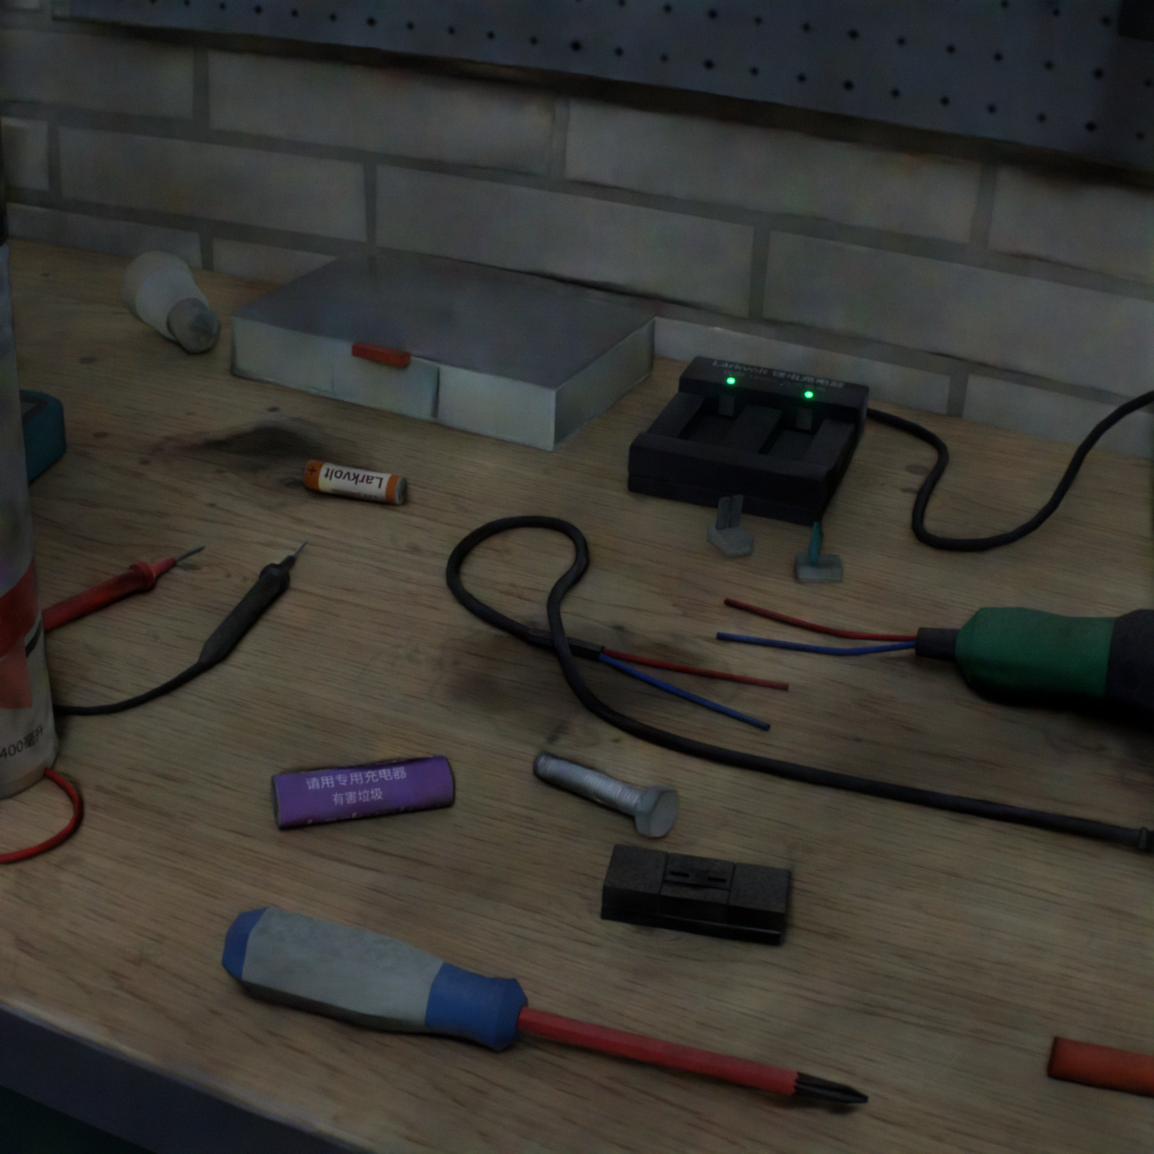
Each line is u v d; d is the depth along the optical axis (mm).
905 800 646
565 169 1024
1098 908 595
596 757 666
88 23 1112
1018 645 687
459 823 626
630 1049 509
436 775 623
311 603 758
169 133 1124
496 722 684
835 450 870
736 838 625
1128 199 898
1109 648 673
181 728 669
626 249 1029
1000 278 946
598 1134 496
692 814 637
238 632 722
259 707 685
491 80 1018
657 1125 501
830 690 715
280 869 597
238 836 612
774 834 628
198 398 947
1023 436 953
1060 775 667
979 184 931
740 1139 497
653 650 737
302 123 1078
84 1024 525
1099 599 793
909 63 892
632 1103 508
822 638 751
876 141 944
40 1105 573
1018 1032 539
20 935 558
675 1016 542
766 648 742
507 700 698
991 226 937
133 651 716
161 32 1093
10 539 587
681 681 716
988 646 692
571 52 964
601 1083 515
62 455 878
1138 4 779
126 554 789
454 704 694
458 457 894
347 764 654
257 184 1112
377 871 599
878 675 727
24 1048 537
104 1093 530
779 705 703
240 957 530
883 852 621
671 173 997
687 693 703
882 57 896
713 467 845
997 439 948
